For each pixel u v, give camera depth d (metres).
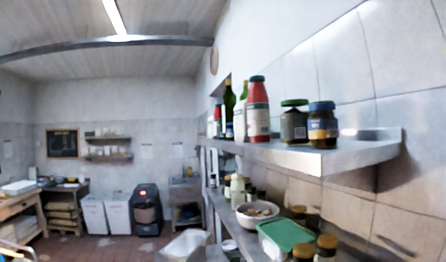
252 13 1.019
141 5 1.439
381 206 0.347
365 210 0.393
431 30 0.204
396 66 0.306
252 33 1.042
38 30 1.306
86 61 2.410
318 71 0.564
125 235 2.741
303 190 0.659
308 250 0.339
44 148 2.838
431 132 0.238
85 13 1.344
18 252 1.406
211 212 2.566
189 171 3.542
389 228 0.314
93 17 1.442
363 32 0.378
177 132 3.607
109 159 3.234
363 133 0.404
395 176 0.320
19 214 1.922
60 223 2.403
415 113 0.274
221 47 1.739
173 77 3.614
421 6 0.208
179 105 3.632
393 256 0.282
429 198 0.230
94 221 2.574
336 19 0.458
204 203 3.202
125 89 3.356
